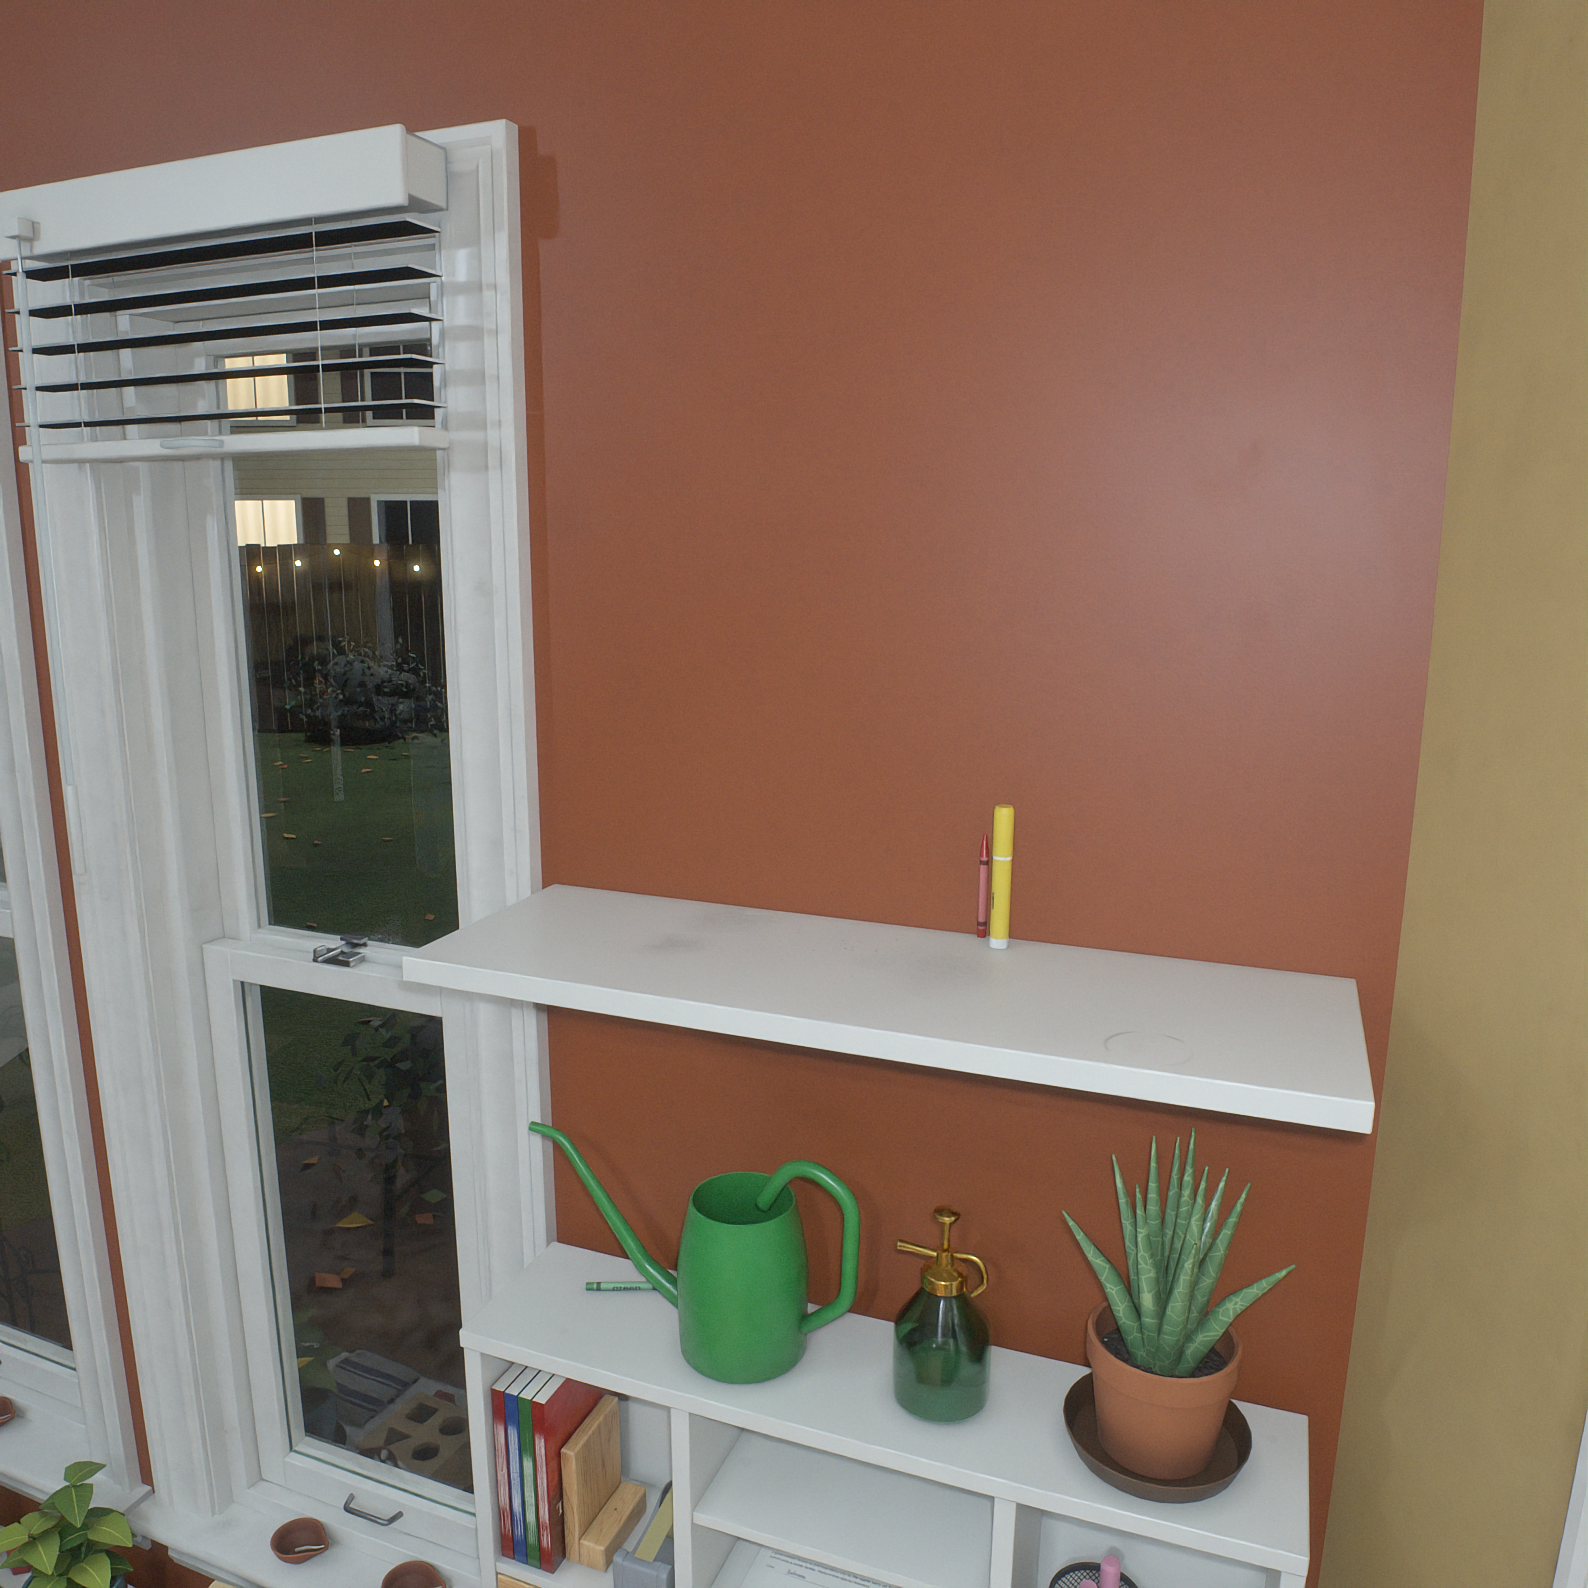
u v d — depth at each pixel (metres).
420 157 1.083
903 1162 1.165
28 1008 1.574
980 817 1.076
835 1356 1.114
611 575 1.164
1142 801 1.022
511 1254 1.347
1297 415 0.926
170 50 1.240
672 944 1.064
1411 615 0.923
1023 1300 1.146
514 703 1.203
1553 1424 0.766
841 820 1.124
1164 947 1.038
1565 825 0.764
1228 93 0.902
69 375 1.351
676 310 1.092
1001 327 0.994
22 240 1.231
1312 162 0.891
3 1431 1.794
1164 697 1.001
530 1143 1.297
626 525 1.149
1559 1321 0.763
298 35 1.182
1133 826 1.029
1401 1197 0.961
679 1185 1.264
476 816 1.257
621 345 1.117
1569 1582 0.712
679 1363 1.103
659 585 1.148
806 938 1.081
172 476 1.431
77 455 1.277
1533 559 0.795
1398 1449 0.957
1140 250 0.945
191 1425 1.614
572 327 1.132
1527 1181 0.800
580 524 1.166
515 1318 1.166
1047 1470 0.973
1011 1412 1.040
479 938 1.077
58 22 1.287
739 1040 1.206
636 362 1.115
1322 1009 0.919
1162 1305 0.968
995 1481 0.965
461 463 1.187
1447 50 0.846
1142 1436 0.947
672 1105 1.249
